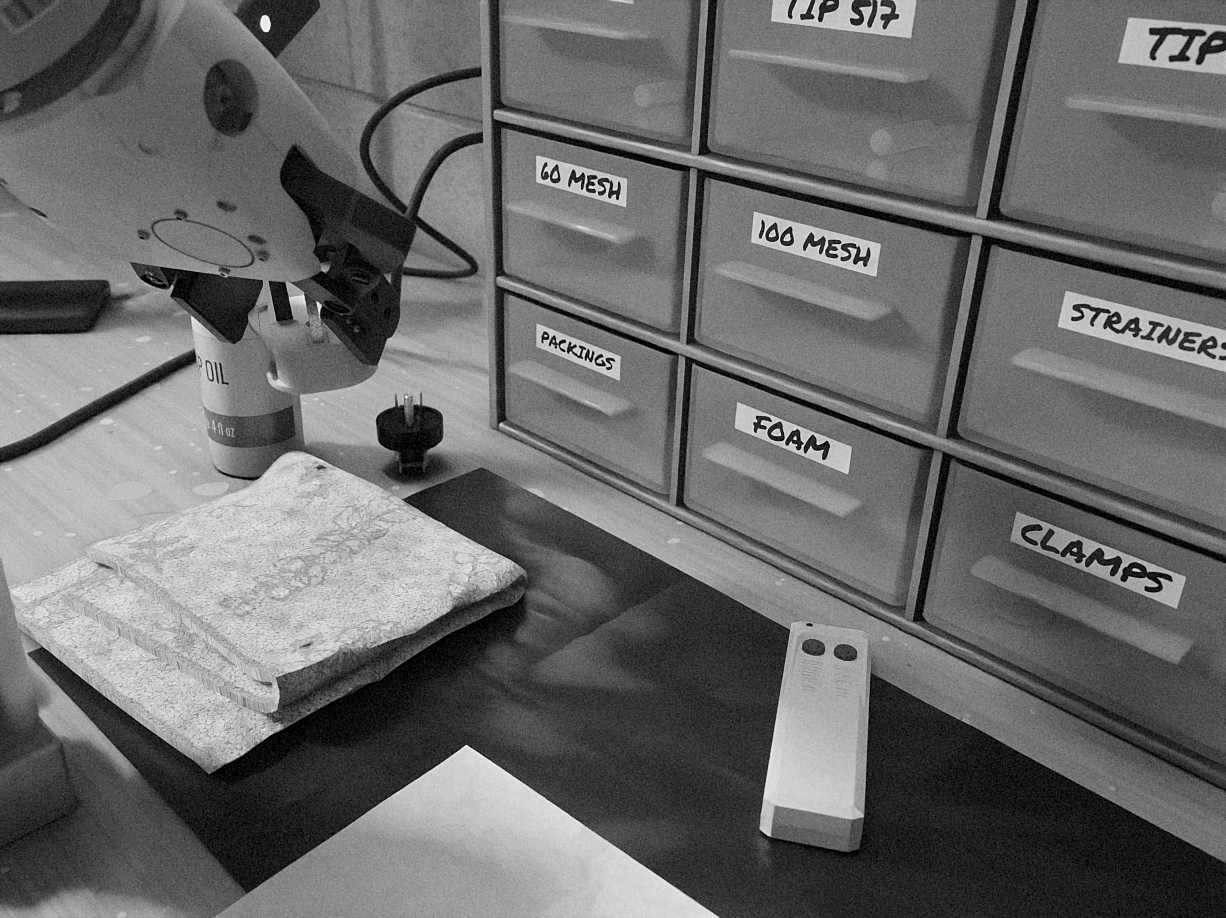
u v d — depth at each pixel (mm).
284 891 355
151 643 447
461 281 899
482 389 711
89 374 711
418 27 880
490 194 597
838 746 398
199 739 404
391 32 905
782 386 497
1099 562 416
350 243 398
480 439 647
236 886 359
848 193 445
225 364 565
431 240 953
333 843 373
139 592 478
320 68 989
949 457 458
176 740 403
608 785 401
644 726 430
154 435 639
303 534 515
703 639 480
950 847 381
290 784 397
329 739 417
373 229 366
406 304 847
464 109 872
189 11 305
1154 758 426
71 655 445
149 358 737
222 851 370
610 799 395
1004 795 404
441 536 517
